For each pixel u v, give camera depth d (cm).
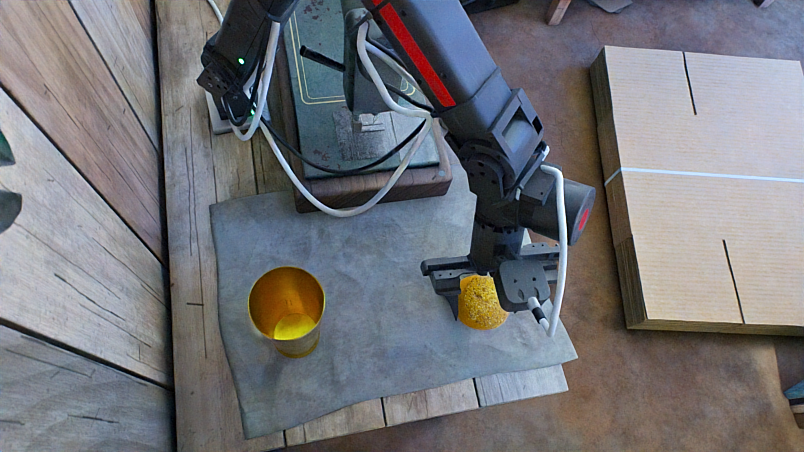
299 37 76.3
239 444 62.3
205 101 78.1
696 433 142.7
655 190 156.1
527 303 54.1
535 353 69.8
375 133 71.9
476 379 67.9
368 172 70.4
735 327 146.9
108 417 46.2
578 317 150.6
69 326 41.3
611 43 188.5
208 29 82.7
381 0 42.1
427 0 42.0
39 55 42.8
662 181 157.5
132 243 59.0
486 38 183.2
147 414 56.2
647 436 141.0
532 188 52.9
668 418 143.3
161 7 83.1
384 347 68.0
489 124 47.6
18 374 33.5
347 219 73.8
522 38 184.9
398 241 73.4
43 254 38.8
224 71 64.0
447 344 69.0
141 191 65.1
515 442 136.7
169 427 63.3
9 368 32.7
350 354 67.2
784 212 158.1
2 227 20.6
